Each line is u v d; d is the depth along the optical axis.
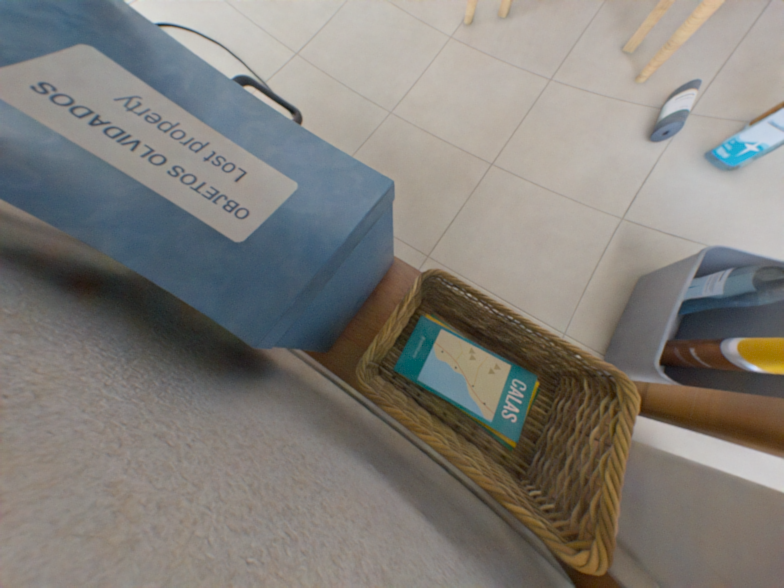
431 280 0.345
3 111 0.242
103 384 0.170
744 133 0.716
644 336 0.522
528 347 0.352
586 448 0.286
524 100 0.858
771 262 0.541
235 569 0.120
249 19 0.928
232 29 0.909
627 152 0.785
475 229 0.694
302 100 0.838
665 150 0.783
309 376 0.425
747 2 0.937
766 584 0.300
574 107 0.845
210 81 0.271
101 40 0.274
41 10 0.277
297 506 0.162
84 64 0.264
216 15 0.920
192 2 0.926
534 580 0.320
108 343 0.209
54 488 0.117
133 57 0.272
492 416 0.336
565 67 0.899
